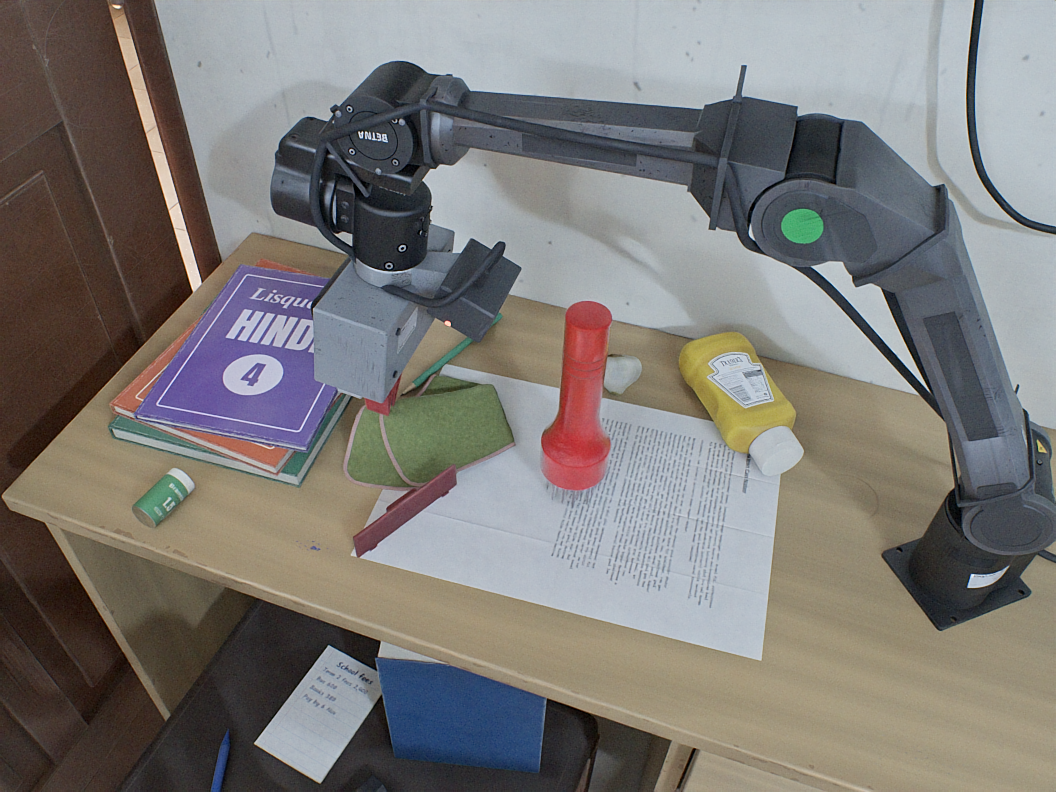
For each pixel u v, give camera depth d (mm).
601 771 1362
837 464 818
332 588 716
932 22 654
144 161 988
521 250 935
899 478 808
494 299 655
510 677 673
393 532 754
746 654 683
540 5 748
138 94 2798
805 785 643
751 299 879
